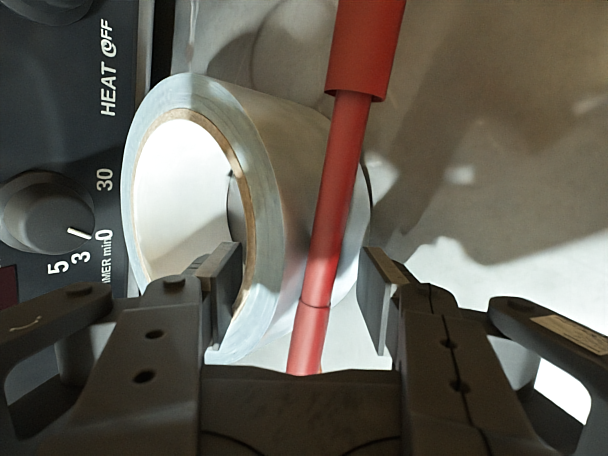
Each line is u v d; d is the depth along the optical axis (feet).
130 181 0.460
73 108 0.498
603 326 0.298
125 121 0.563
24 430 0.186
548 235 0.313
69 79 0.481
